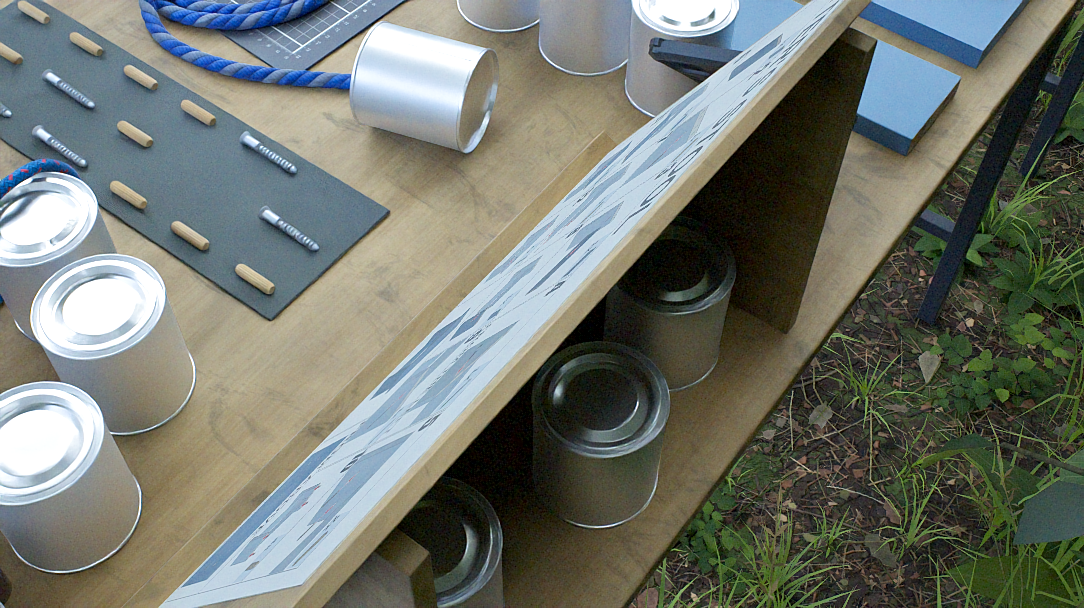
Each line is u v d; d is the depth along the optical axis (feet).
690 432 2.443
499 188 2.828
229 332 2.580
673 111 2.438
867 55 1.981
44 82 3.012
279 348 2.557
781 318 2.560
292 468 2.309
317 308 2.619
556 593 2.237
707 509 5.013
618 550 2.289
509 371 1.415
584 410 2.164
